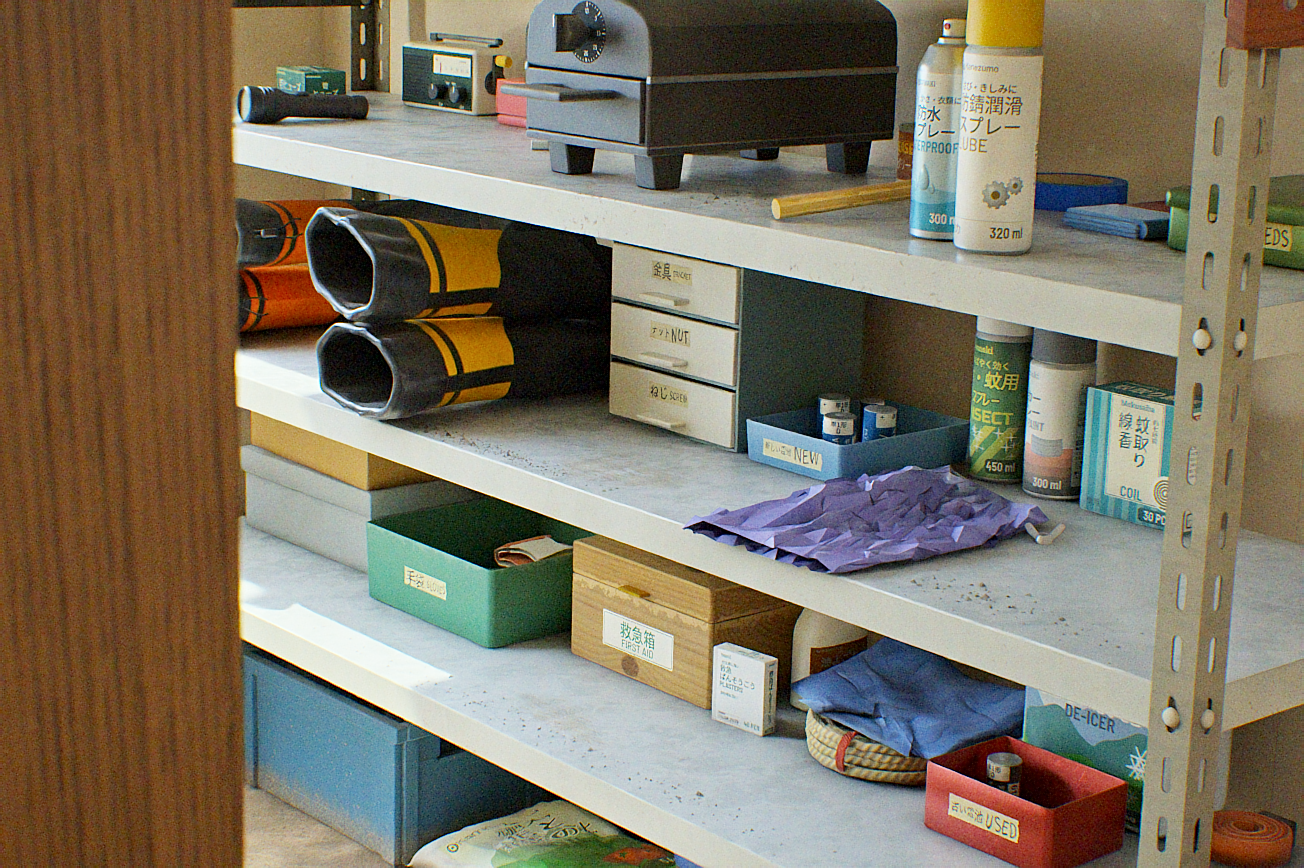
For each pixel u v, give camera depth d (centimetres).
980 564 213.7
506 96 290.2
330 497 311.4
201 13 57.5
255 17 343.3
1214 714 182.1
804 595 212.7
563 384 274.7
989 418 241.5
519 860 291.1
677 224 219.5
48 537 57.5
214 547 60.7
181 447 59.5
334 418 270.0
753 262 212.1
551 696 264.0
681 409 258.4
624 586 268.0
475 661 275.1
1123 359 243.8
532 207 236.2
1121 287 183.5
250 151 276.6
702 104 233.4
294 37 348.3
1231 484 177.6
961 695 250.5
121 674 59.6
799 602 213.3
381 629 285.8
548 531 313.7
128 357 58.0
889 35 249.0
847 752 241.7
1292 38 168.6
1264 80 170.6
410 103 311.4
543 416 267.8
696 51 231.6
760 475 243.7
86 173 56.3
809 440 241.7
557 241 278.3
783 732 254.8
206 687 61.4
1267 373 230.3
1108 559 216.4
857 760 241.0
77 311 56.9
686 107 232.1
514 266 269.1
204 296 59.1
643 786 238.5
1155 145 237.1
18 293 55.8
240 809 62.9
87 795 59.6
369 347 270.9
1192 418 176.5
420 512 301.7
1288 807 235.1
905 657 257.2
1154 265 194.8
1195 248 174.3
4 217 55.1
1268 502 232.2
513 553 303.6
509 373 268.6
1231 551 179.4
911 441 244.8
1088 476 232.6
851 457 239.4
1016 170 196.2
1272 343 178.2
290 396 276.9
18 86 54.7
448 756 307.9
